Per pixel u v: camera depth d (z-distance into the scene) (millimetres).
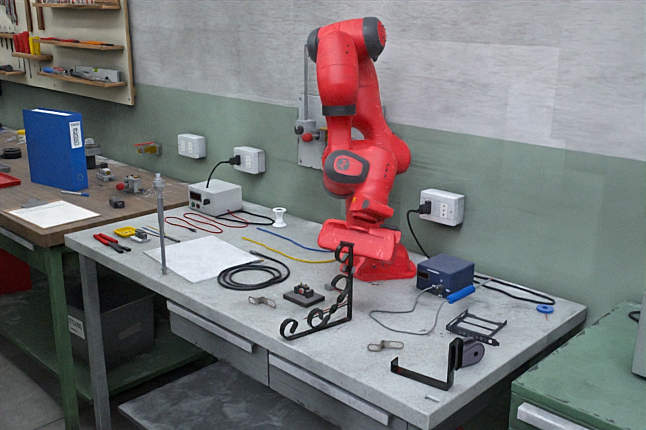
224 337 1772
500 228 1938
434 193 2016
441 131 2010
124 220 2536
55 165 2860
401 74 2068
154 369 2844
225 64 2643
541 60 1752
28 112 2874
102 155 3479
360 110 1892
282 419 2509
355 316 1731
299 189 2495
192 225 2417
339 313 1747
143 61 3037
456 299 1716
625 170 1662
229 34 2589
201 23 2694
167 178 3061
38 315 3326
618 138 1658
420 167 2090
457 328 1634
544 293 1876
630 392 1312
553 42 1721
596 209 1732
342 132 1814
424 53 1995
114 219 2505
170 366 2879
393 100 2110
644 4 1557
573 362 1418
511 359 1536
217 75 2691
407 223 2172
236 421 2496
